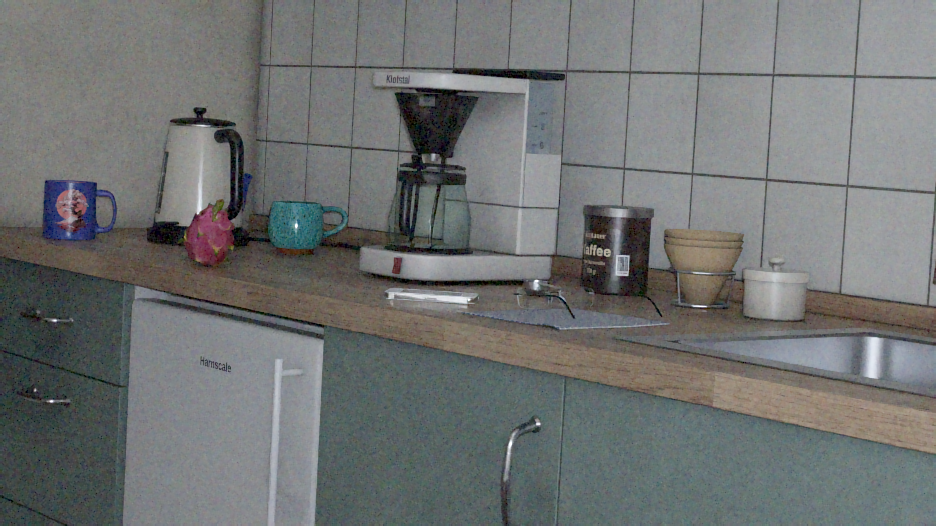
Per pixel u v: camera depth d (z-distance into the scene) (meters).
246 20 3.807
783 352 2.312
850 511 1.835
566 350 2.127
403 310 2.389
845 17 2.623
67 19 3.566
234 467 2.741
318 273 2.873
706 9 2.835
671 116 2.894
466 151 2.954
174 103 3.722
